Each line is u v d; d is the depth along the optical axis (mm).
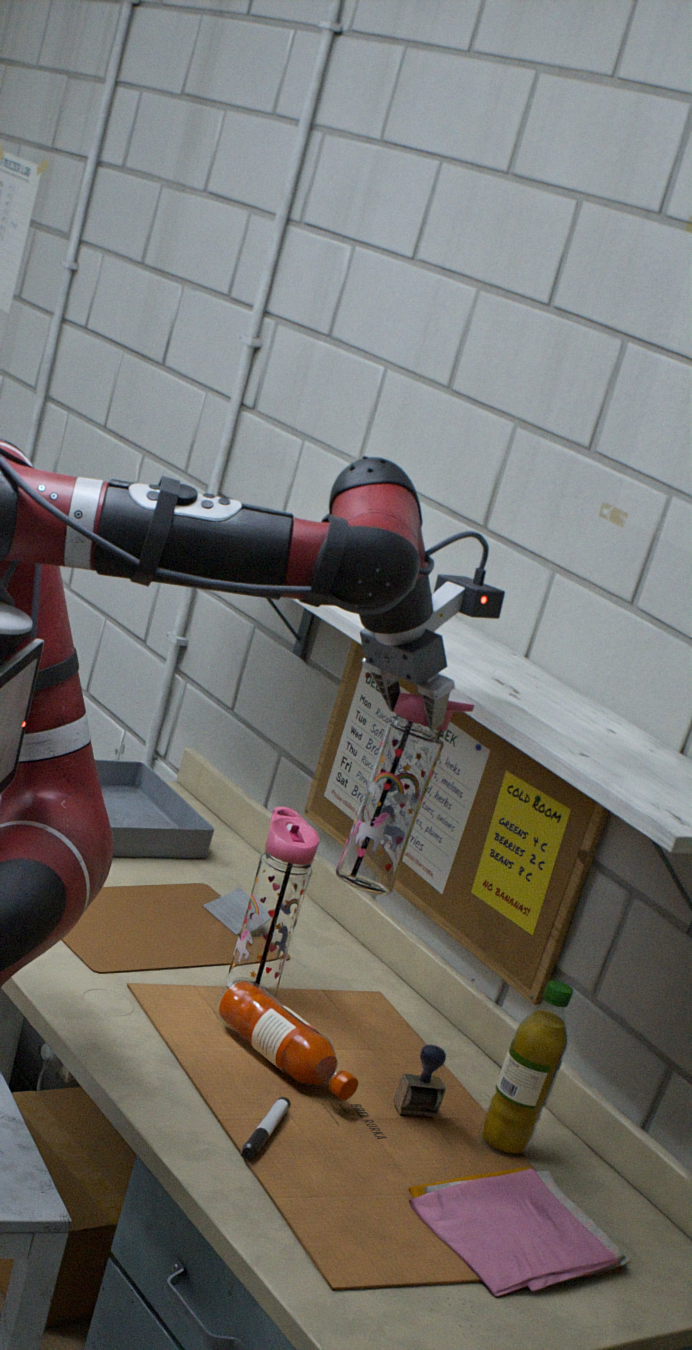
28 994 2211
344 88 2509
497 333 2276
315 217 2592
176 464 2964
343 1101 2149
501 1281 1877
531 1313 1854
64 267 3213
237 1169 1971
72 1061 2117
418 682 1912
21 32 3367
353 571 1703
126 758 3150
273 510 1708
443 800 2408
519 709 2045
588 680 2184
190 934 2461
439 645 1907
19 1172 2029
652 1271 1980
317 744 2672
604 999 2194
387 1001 2418
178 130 2900
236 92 2746
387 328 2470
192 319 2896
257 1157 1993
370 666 1986
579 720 2069
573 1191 2097
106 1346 2114
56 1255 1990
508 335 2259
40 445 3368
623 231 2067
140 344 3039
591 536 2162
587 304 2131
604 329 2116
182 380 2941
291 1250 1857
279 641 2748
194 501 1698
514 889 2298
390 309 2461
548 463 2216
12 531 1700
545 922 2253
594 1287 1925
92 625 3232
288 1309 1766
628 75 2029
